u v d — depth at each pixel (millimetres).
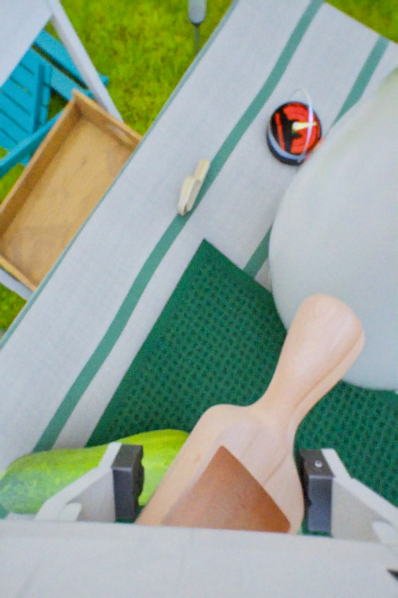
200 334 284
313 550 69
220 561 67
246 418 111
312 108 322
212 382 275
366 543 71
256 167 320
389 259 133
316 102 334
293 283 195
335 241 155
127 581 64
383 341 156
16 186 627
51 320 288
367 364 176
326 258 163
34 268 630
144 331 289
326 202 160
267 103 335
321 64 341
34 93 1046
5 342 288
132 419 271
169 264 302
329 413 267
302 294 189
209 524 135
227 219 310
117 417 272
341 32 343
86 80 638
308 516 106
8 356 282
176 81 1248
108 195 317
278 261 212
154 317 292
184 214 312
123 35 1322
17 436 272
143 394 275
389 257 132
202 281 294
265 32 350
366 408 267
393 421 264
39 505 225
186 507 135
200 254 300
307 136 315
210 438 107
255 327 284
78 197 660
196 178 293
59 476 227
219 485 138
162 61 1284
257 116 332
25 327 287
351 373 194
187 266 298
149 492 219
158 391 275
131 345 287
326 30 345
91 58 1274
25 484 224
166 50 1292
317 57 343
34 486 224
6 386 277
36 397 278
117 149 681
